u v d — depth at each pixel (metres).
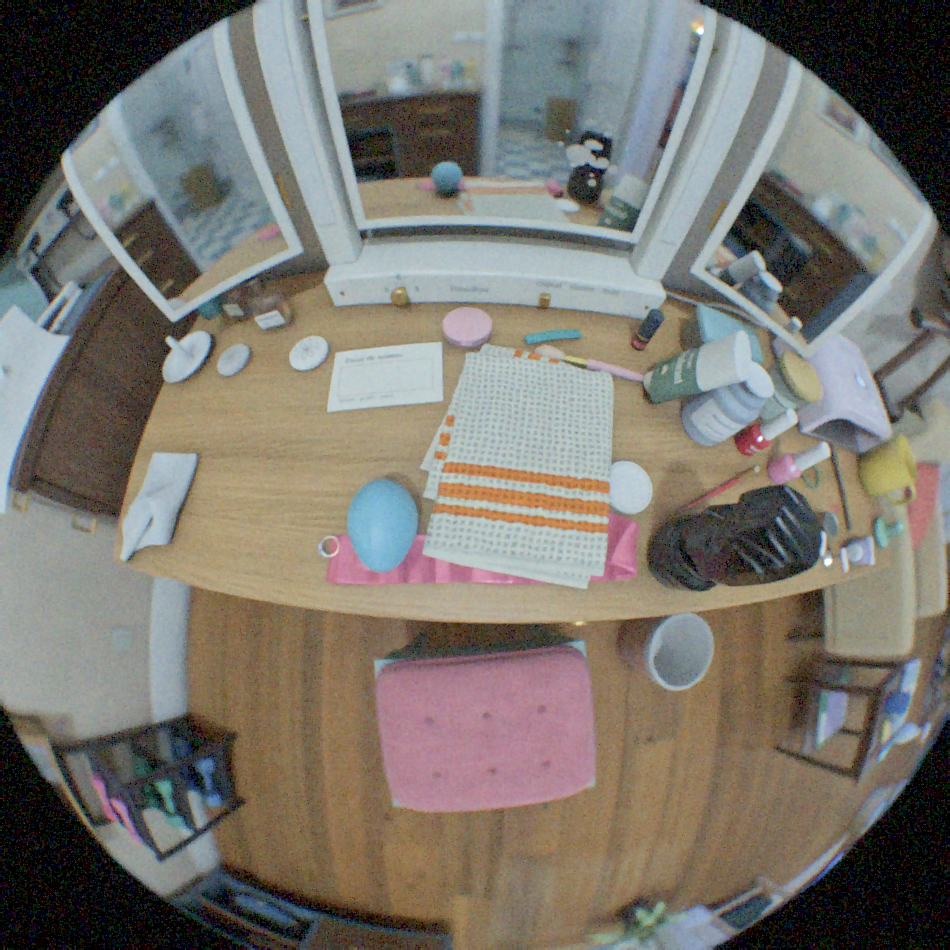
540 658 0.516
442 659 0.529
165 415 0.324
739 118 0.119
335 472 0.302
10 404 0.116
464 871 0.633
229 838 0.575
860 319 0.339
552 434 0.299
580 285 0.338
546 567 0.268
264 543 0.277
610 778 0.768
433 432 0.317
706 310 0.318
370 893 0.558
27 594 0.271
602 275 0.338
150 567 0.260
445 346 0.354
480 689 0.485
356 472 0.302
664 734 0.814
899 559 0.451
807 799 0.575
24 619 0.235
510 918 0.519
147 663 0.673
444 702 0.474
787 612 0.936
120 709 0.489
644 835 0.666
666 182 0.231
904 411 0.305
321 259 0.404
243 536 0.278
